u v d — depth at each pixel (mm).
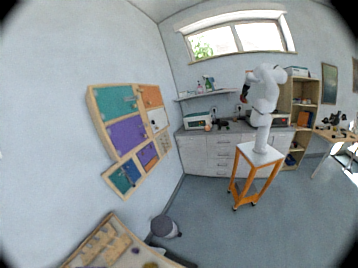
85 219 241
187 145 1233
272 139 634
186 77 1212
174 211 962
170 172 1144
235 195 738
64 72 173
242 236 418
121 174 514
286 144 541
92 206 309
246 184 509
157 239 626
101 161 422
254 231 396
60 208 148
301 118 437
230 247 374
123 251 178
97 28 202
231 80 940
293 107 548
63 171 217
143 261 151
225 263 251
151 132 644
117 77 486
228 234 503
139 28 529
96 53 293
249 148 571
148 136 615
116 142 398
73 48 154
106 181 417
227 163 1065
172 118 1238
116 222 335
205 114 1021
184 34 880
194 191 1195
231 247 369
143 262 147
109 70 417
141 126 557
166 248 520
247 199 628
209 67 984
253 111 404
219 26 604
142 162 699
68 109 245
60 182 192
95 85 271
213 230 605
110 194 436
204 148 1131
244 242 354
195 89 1256
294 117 585
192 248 483
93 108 295
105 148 436
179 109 1468
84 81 291
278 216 357
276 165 391
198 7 420
